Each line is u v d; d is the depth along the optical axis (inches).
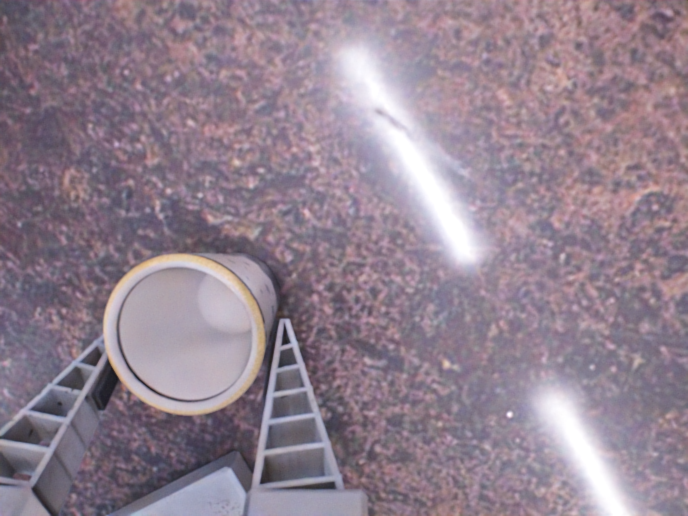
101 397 5.60
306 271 7.83
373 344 7.90
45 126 7.86
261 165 7.65
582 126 7.15
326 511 4.20
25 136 7.92
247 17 7.34
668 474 7.78
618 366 7.61
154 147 7.75
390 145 7.43
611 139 7.14
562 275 7.48
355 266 7.75
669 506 7.86
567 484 7.96
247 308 5.45
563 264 7.46
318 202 7.65
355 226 7.65
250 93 7.50
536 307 7.59
